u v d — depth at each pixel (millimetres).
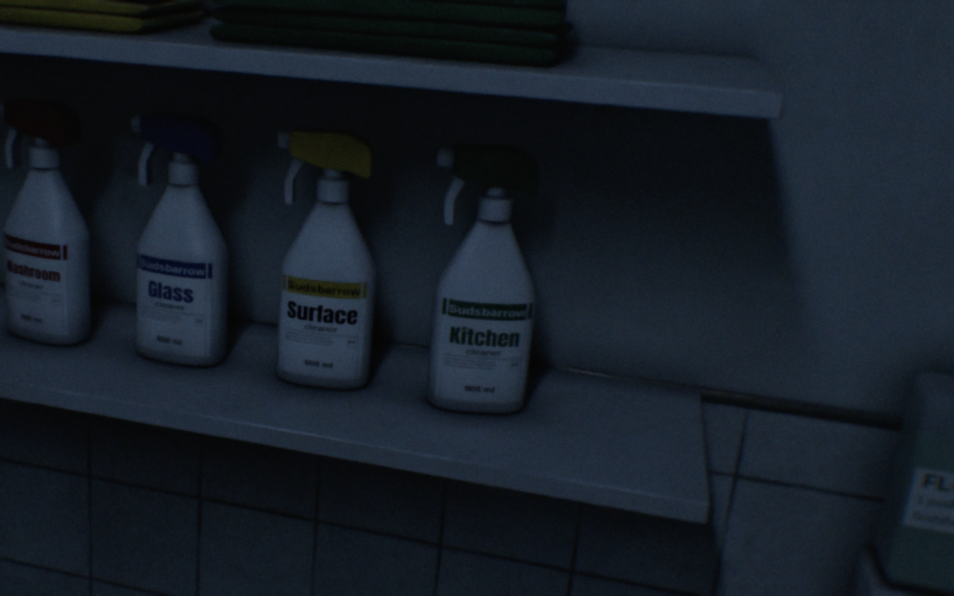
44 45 998
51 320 1198
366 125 1198
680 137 1107
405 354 1229
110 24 1019
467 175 1032
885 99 1044
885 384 1117
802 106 1067
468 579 1317
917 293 1084
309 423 1054
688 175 1115
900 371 1110
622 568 1255
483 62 930
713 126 1095
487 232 1048
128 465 1414
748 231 1114
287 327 1121
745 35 1063
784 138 1079
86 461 1432
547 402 1123
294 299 1108
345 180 1081
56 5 1034
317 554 1369
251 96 1227
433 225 1208
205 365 1167
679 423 1089
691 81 872
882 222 1075
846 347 1118
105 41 980
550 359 1213
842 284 1102
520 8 917
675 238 1137
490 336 1061
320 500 1346
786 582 1204
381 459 1018
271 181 1249
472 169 1030
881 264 1086
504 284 1049
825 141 1069
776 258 1113
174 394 1103
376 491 1320
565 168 1149
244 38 993
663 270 1150
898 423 1120
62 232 1169
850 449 1143
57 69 1287
